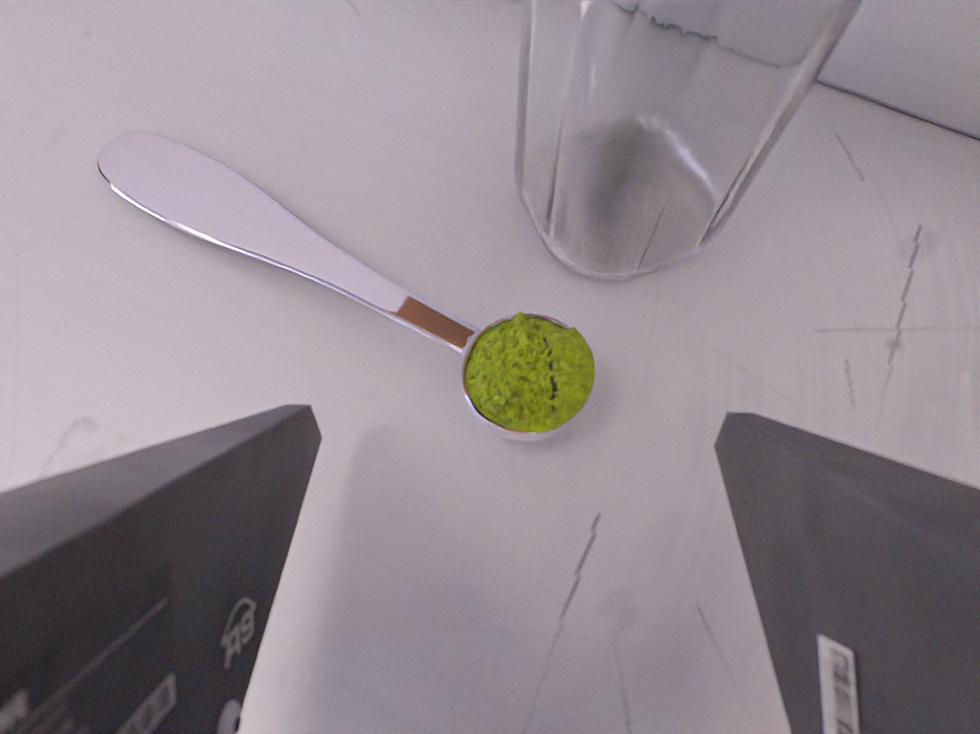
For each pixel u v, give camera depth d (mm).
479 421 154
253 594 100
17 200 177
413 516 146
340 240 172
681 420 154
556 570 142
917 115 184
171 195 172
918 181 178
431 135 185
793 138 184
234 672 94
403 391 157
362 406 156
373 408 155
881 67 177
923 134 184
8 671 52
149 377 158
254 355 160
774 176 179
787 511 95
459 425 154
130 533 68
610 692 133
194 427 154
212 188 172
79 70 193
